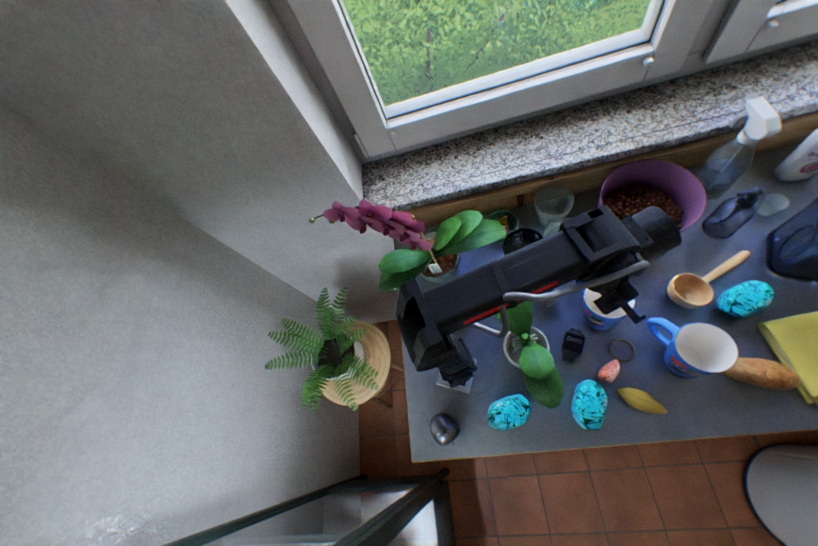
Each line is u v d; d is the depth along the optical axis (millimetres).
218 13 475
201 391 831
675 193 804
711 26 690
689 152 795
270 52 558
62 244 610
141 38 495
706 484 1247
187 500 743
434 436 718
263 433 1011
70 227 627
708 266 751
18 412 513
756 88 730
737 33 686
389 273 816
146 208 783
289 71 615
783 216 751
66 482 551
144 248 759
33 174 588
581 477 1352
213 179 764
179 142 665
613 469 1335
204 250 927
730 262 725
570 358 717
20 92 549
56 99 565
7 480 488
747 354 672
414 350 429
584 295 694
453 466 1485
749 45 713
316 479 1228
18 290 540
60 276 597
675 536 1216
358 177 904
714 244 765
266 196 832
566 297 805
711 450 1281
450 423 717
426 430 772
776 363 622
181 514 724
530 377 653
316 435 1283
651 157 799
